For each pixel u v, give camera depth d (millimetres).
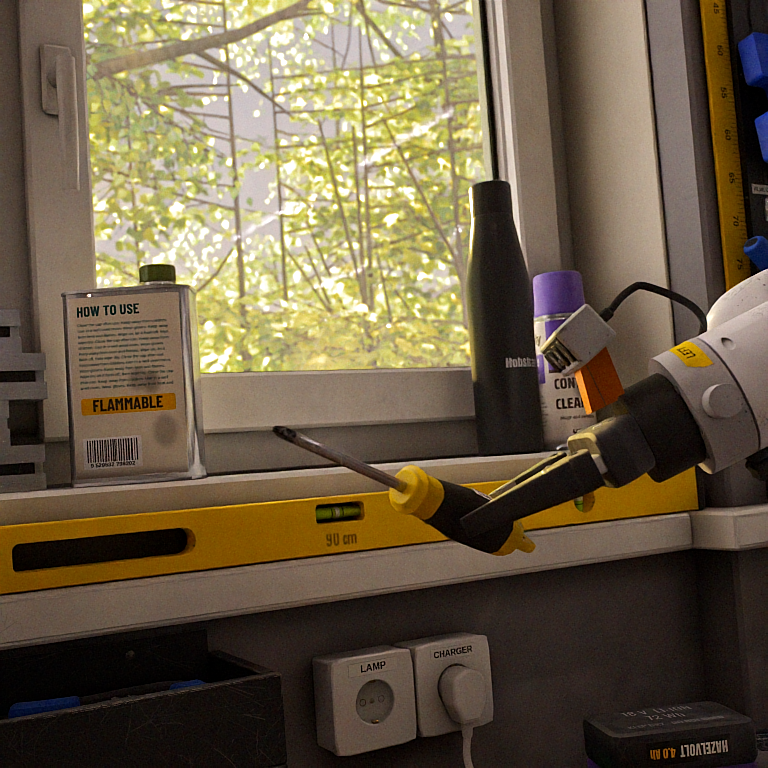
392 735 932
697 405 569
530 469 647
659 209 1220
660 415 579
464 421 1248
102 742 720
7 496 807
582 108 1334
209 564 854
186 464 903
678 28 1193
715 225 1177
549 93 1363
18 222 1014
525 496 554
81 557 857
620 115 1273
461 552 973
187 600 840
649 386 592
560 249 1347
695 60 1186
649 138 1231
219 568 866
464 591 1037
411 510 562
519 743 1052
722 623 1160
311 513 904
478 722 978
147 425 903
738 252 1179
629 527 1077
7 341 900
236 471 1101
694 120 1179
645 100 1235
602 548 1057
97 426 903
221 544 861
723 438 571
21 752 694
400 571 939
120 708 728
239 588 863
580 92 1336
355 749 913
